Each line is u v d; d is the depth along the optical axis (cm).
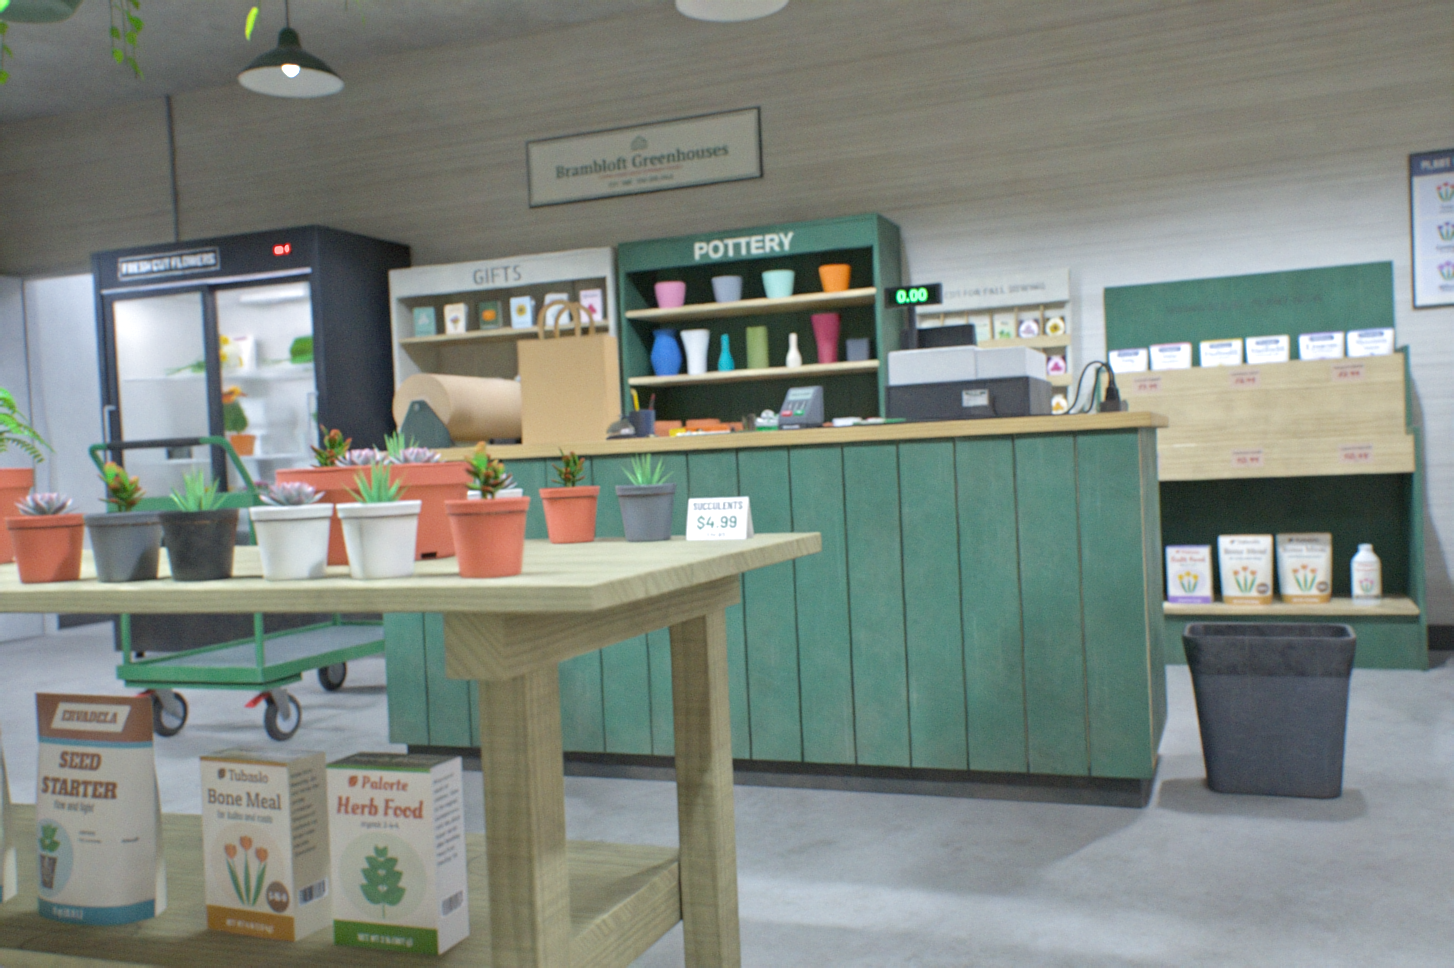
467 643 132.2
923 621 316.1
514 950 137.4
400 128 669.4
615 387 371.8
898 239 571.3
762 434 326.9
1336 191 510.3
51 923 173.1
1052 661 305.0
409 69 665.9
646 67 616.9
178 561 148.9
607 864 185.4
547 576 134.0
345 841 158.2
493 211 651.1
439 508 167.8
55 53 649.1
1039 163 551.3
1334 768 304.2
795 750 329.7
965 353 329.6
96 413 837.7
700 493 336.7
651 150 615.8
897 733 319.6
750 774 339.3
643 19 616.5
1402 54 500.4
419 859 154.4
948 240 566.8
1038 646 306.1
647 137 616.3
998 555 308.7
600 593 124.8
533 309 620.2
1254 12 518.7
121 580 153.8
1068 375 543.3
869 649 321.4
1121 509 297.9
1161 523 537.1
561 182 634.2
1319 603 485.8
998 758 310.6
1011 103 554.7
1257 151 520.1
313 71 508.4
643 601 161.1
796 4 588.3
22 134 765.3
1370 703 411.0
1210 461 483.7
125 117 736.4
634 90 619.7
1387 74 502.5
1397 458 461.1
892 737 320.1
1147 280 537.1
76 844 173.1
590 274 594.5
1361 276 506.6
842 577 323.3
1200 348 529.0
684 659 182.6
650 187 616.7
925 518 314.9
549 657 139.2
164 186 728.2
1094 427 296.9
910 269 573.5
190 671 422.5
